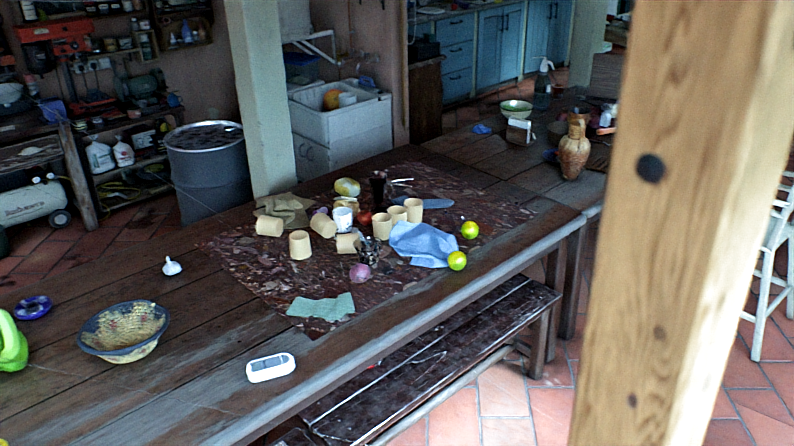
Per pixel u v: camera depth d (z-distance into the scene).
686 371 0.769
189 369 1.880
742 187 0.653
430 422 2.733
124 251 2.452
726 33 0.598
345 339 1.998
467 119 5.956
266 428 1.831
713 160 0.650
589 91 4.119
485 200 2.816
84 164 4.108
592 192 2.922
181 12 4.537
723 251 0.685
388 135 4.604
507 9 6.354
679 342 0.758
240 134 3.707
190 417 1.717
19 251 3.936
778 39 0.574
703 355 0.783
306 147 4.453
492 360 2.862
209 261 2.390
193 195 3.604
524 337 3.222
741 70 0.600
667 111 0.667
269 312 2.119
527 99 6.458
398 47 4.362
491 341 2.509
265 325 2.060
